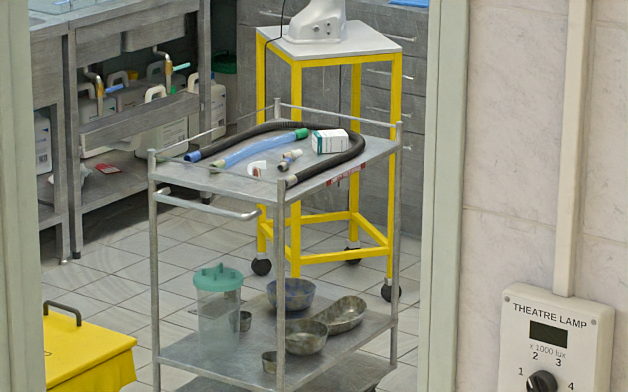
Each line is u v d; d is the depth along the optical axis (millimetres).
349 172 4780
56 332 3819
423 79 6372
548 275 2482
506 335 2496
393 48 5754
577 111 2362
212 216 6862
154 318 4876
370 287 6198
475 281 2559
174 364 4882
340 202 6836
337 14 5798
